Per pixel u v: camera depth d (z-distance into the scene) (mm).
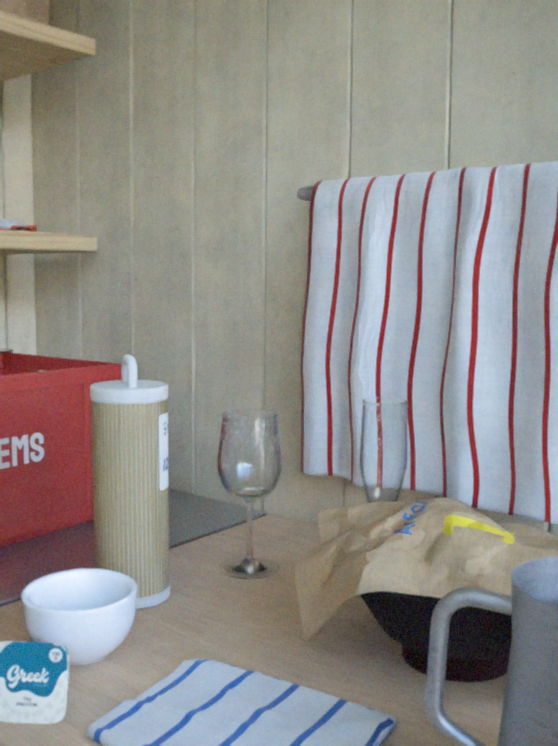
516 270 841
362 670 707
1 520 1008
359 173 1053
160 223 1300
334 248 981
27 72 1382
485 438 875
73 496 1100
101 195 1388
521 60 902
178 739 582
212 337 1247
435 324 908
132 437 808
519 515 850
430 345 913
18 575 924
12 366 1312
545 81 887
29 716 613
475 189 852
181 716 611
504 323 853
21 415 1021
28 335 1538
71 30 1405
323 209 982
